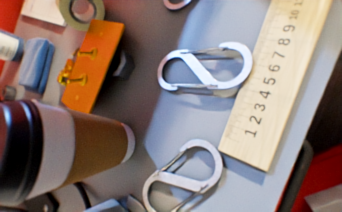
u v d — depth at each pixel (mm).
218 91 142
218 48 139
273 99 117
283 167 113
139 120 180
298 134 112
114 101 203
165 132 162
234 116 128
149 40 188
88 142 119
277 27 122
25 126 90
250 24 136
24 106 98
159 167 160
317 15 111
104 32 195
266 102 119
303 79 114
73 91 212
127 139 161
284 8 121
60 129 104
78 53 185
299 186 169
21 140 86
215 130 139
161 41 179
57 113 112
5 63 409
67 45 275
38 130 92
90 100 188
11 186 85
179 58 165
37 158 89
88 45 209
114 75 185
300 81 111
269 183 116
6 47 330
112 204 166
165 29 179
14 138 85
